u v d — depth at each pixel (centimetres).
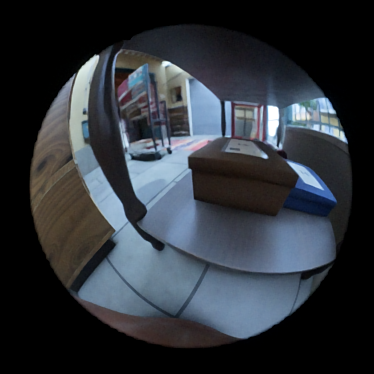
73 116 53.7
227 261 11.2
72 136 72.5
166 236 15.8
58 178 8.3
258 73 14.2
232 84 32.3
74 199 13.9
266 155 17.2
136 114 102.8
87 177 109.3
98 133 8.4
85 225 16.9
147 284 18.7
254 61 7.9
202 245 14.0
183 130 318.6
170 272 23.2
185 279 21.2
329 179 11.5
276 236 12.3
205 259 12.1
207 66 18.1
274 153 19.2
